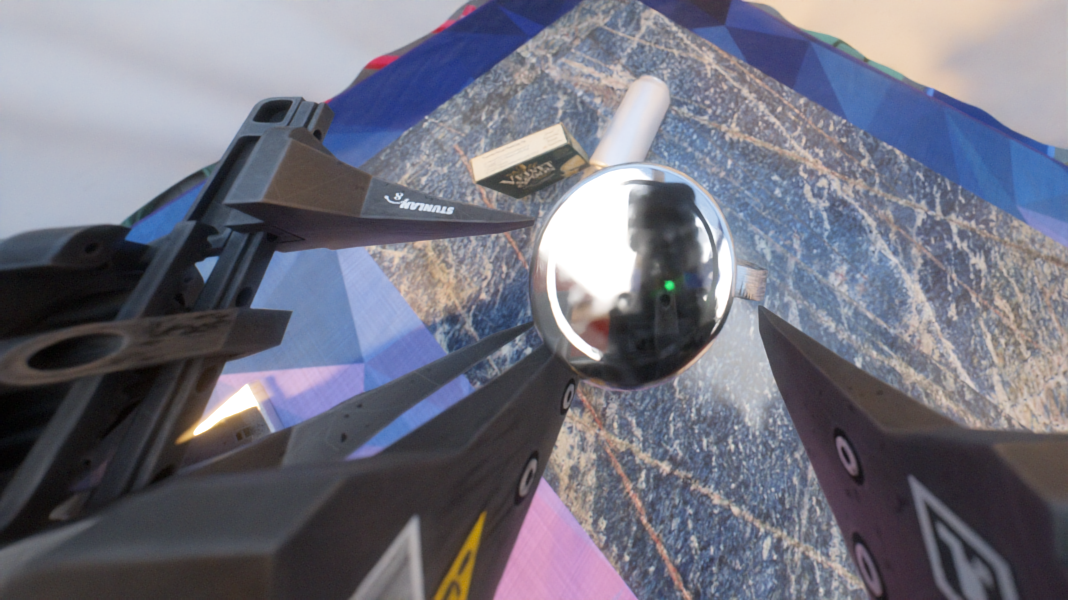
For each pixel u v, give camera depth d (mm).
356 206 91
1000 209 372
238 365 283
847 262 339
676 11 524
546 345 73
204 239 76
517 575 229
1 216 280
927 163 400
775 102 439
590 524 242
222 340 68
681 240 83
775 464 261
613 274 79
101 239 62
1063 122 381
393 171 375
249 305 82
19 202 285
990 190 384
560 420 77
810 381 70
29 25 243
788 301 319
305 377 281
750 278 102
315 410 270
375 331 298
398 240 116
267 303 307
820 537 242
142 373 64
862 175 389
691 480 255
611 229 83
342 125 404
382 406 74
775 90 449
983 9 343
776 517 246
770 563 235
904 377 292
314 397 274
